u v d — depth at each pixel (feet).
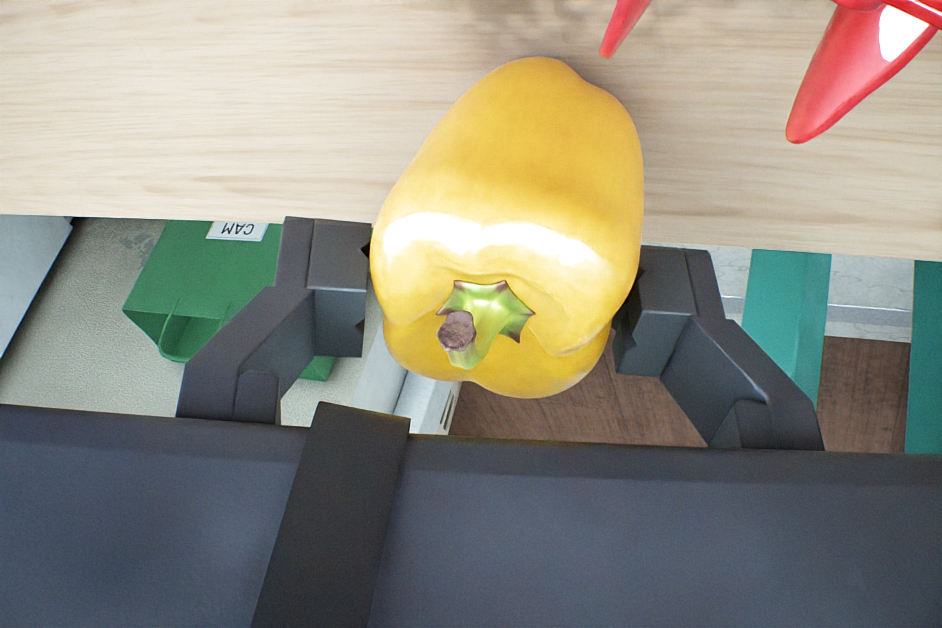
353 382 5.031
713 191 0.636
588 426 7.235
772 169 0.601
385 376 5.312
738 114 0.568
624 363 0.542
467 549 0.374
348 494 0.374
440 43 0.587
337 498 0.372
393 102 0.647
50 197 0.896
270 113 0.693
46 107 0.762
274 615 0.329
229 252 4.934
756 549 0.390
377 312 5.250
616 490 0.399
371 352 5.137
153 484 0.370
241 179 0.779
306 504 0.367
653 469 0.410
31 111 0.773
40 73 0.722
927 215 0.592
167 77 0.687
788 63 0.522
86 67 0.701
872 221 0.613
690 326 0.510
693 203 0.652
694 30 0.523
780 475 0.416
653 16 0.523
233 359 0.444
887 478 0.422
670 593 0.373
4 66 0.726
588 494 0.396
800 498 0.409
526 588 0.367
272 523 0.368
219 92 0.687
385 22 0.583
